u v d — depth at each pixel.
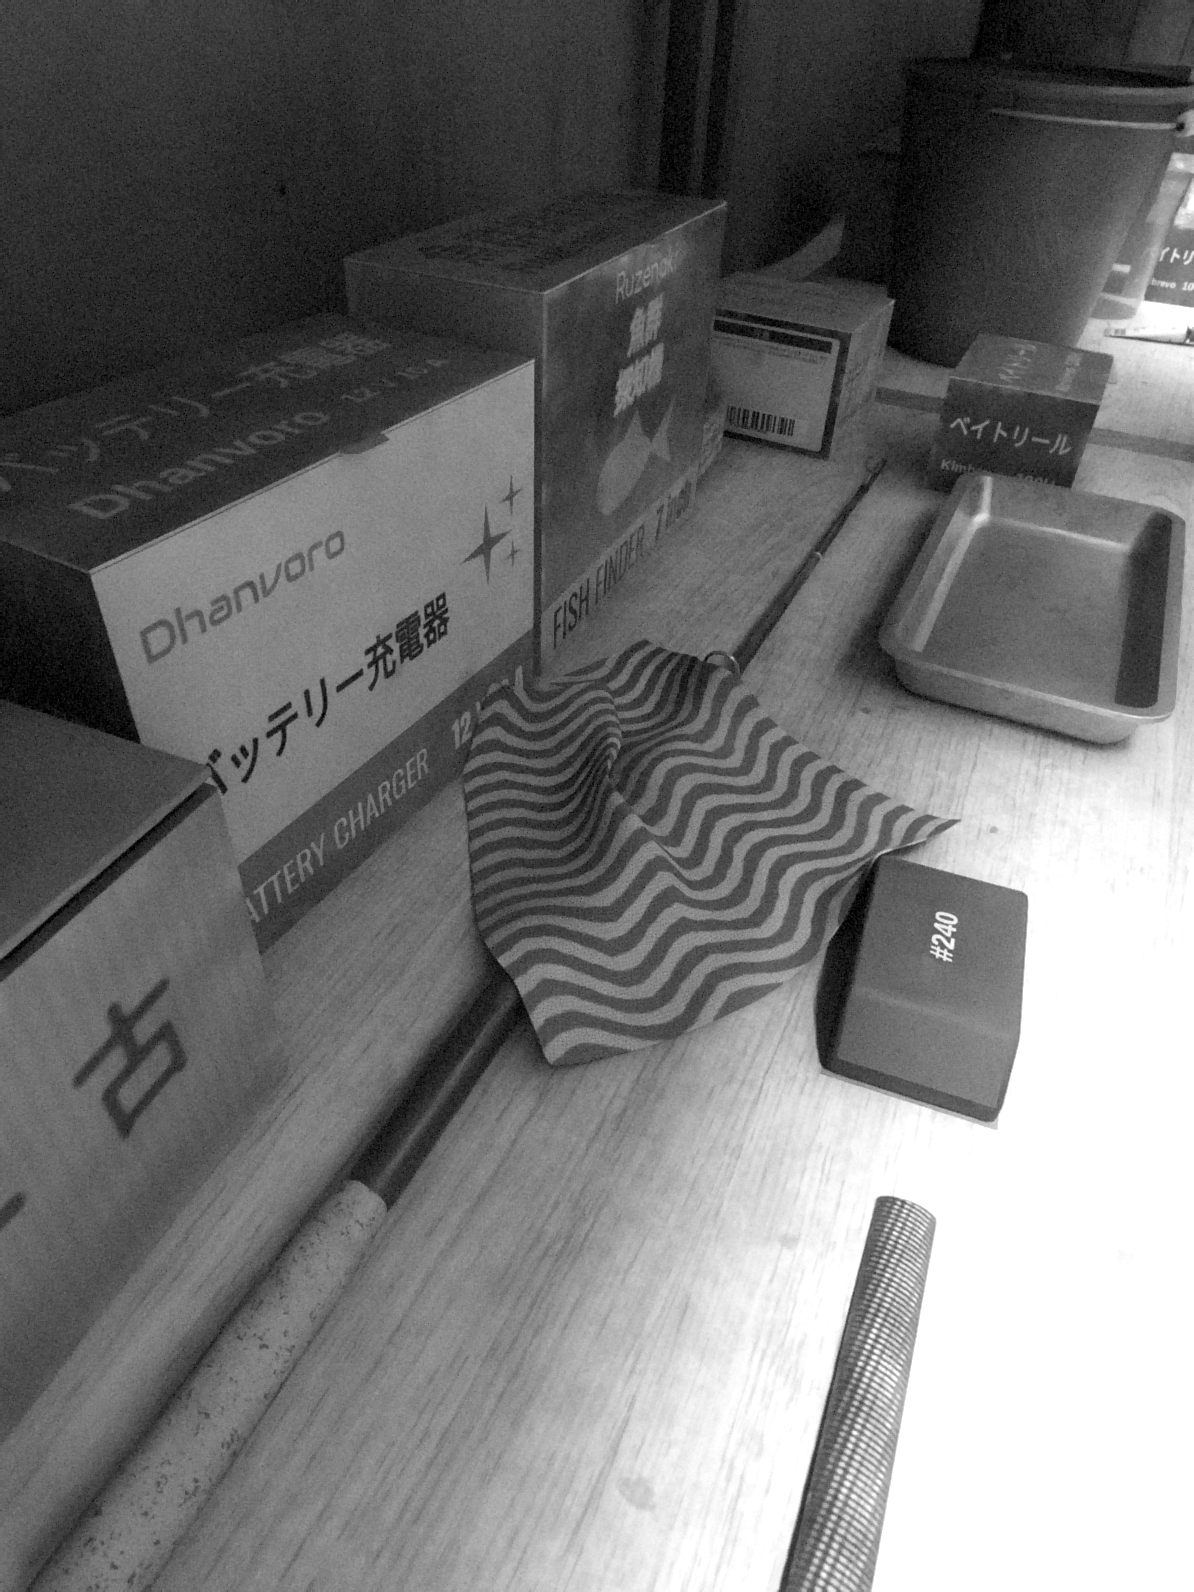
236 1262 0.334
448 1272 0.335
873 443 0.917
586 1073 0.396
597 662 0.618
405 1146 0.346
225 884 0.317
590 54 0.822
